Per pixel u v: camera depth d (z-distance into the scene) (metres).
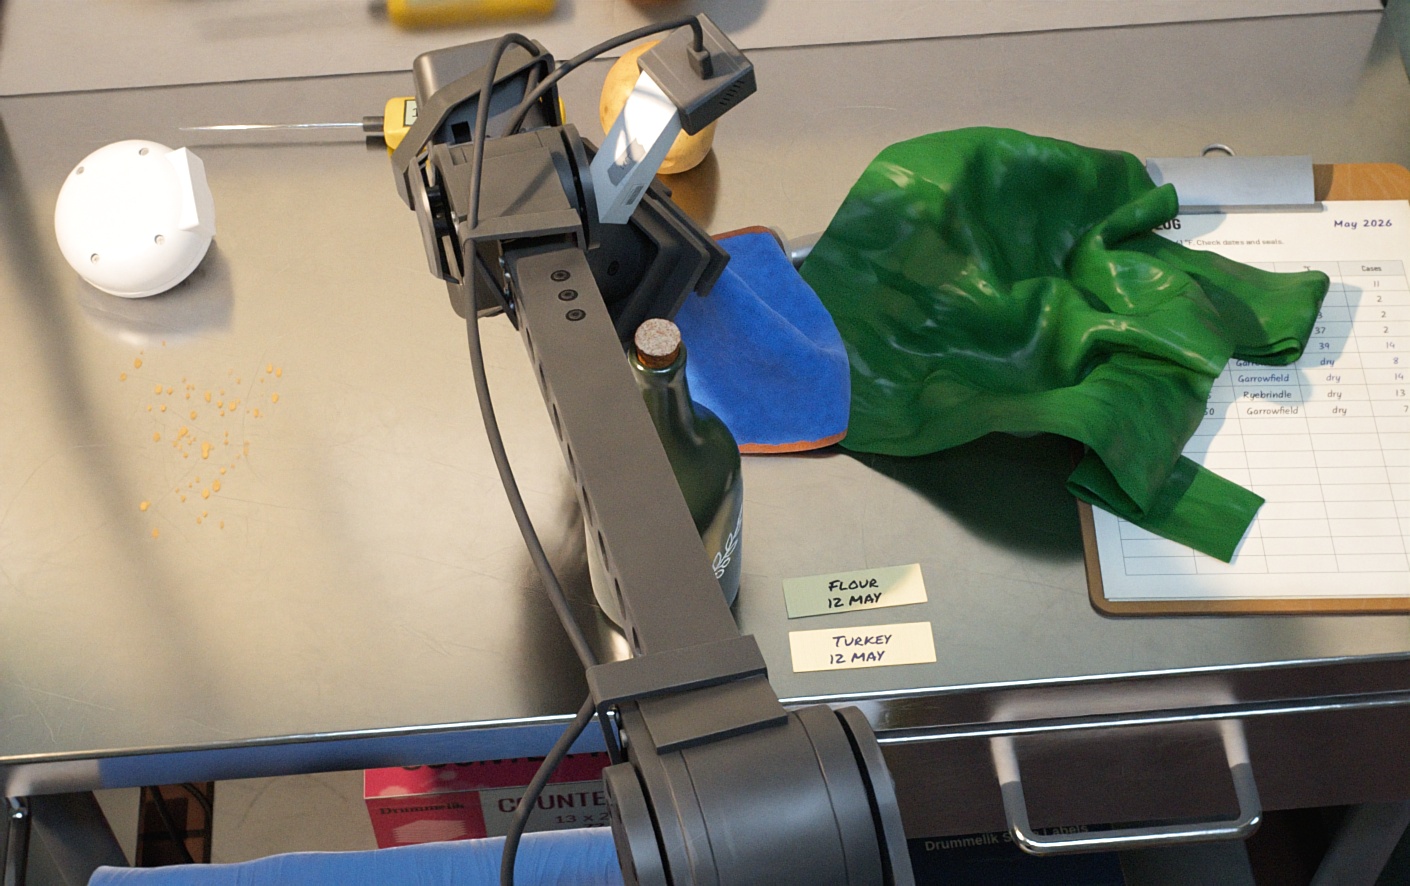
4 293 1.305
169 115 1.388
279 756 1.143
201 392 1.261
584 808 1.800
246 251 1.322
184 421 1.249
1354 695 1.192
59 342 1.283
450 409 1.253
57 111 1.391
